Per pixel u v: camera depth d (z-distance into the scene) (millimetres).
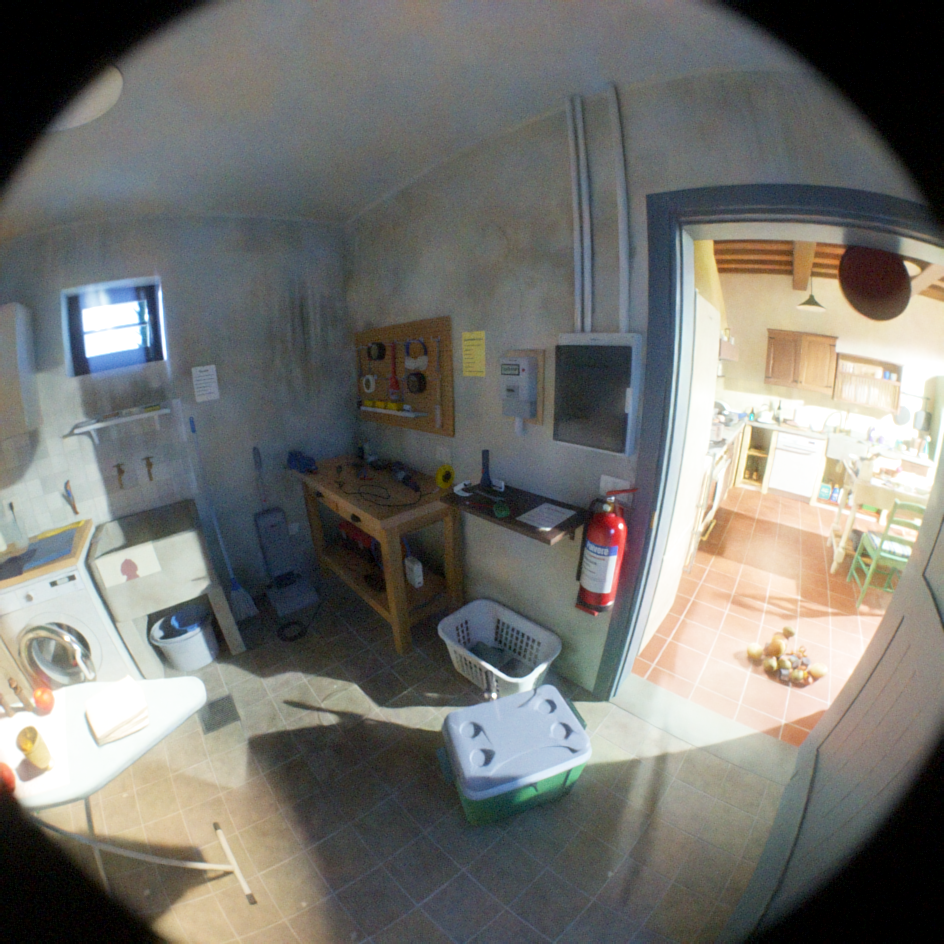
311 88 818
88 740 456
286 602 2264
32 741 344
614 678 1511
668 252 941
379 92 908
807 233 716
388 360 2169
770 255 2821
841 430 3375
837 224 574
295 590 2380
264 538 2191
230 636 1808
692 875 709
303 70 712
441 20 565
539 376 1439
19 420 1013
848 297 744
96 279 1298
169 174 1093
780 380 3691
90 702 523
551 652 1692
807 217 621
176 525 1916
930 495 626
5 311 821
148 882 556
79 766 388
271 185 1504
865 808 319
